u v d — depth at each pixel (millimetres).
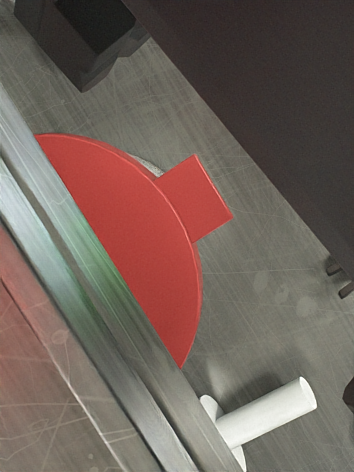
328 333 474
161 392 115
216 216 335
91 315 106
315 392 484
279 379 487
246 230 469
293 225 463
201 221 337
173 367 126
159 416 109
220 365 492
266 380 488
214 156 462
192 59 50
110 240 345
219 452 124
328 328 474
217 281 479
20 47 468
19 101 476
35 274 98
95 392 100
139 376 112
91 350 100
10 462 118
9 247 97
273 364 485
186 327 348
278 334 480
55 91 470
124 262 346
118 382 102
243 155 459
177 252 341
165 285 345
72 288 105
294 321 476
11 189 104
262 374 488
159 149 467
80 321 101
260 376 488
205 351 491
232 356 489
